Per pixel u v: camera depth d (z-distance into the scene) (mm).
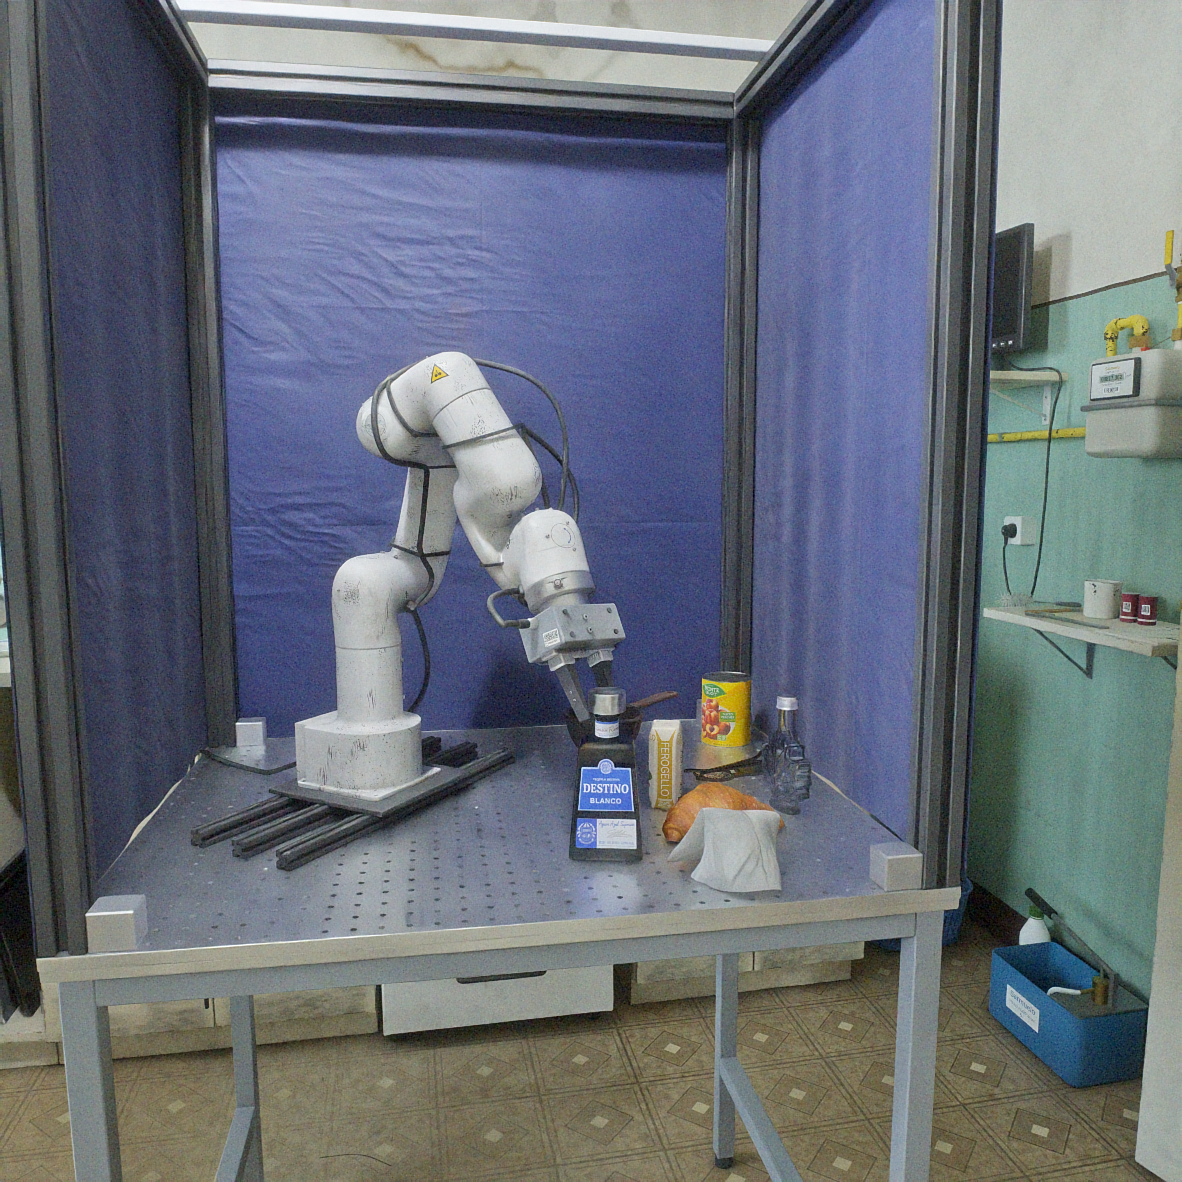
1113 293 2030
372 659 1145
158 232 1225
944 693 914
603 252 1488
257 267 1402
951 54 849
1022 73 2300
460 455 1063
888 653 1096
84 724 816
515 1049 2020
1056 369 2168
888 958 2401
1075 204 2135
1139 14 1925
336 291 1426
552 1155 1699
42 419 750
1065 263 2175
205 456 1388
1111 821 2076
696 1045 2034
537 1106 1834
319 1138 1740
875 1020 2123
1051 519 2251
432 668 1518
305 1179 1635
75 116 932
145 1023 1919
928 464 911
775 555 1448
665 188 1492
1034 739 2332
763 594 1503
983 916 2557
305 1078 1918
